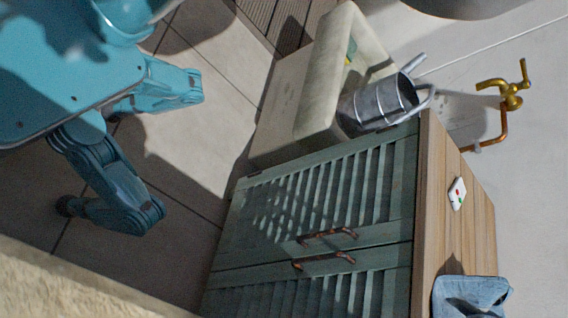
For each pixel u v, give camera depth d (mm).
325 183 918
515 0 211
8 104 551
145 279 946
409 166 780
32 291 141
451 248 760
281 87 1362
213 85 1225
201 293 1058
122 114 909
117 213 706
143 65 728
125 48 706
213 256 1110
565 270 901
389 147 848
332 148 952
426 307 628
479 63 1355
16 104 559
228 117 1250
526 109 1159
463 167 914
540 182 1032
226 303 924
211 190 1146
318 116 1050
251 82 1362
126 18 641
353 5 1260
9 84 556
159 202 728
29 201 790
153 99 868
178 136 1092
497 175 1115
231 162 1225
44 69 596
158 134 1044
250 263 933
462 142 1242
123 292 170
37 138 609
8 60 561
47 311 144
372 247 748
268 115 1324
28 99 572
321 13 1816
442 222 748
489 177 1127
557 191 995
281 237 919
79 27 648
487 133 1202
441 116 1346
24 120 563
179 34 1158
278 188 1007
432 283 662
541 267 934
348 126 1216
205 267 1083
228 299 928
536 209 1005
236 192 1120
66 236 831
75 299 151
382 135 868
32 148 811
